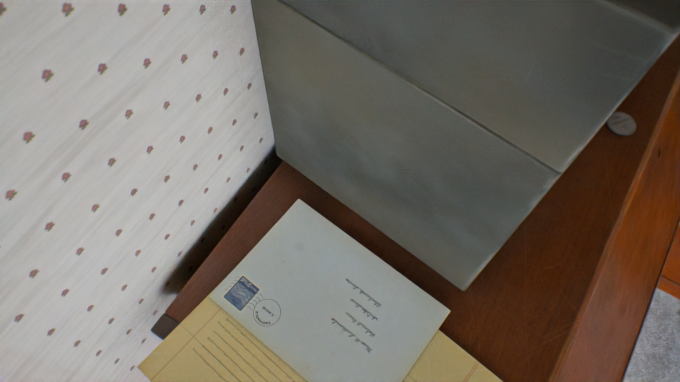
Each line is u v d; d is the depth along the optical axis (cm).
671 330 141.9
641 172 49.4
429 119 29.0
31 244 27.9
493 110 25.1
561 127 23.0
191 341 41.2
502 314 42.7
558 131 23.3
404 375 40.2
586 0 18.0
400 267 44.4
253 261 44.1
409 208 38.7
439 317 42.2
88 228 31.6
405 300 42.8
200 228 45.3
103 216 32.3
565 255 45.1
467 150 28.8
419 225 39.7
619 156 49.8
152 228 38.2
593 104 20.9
